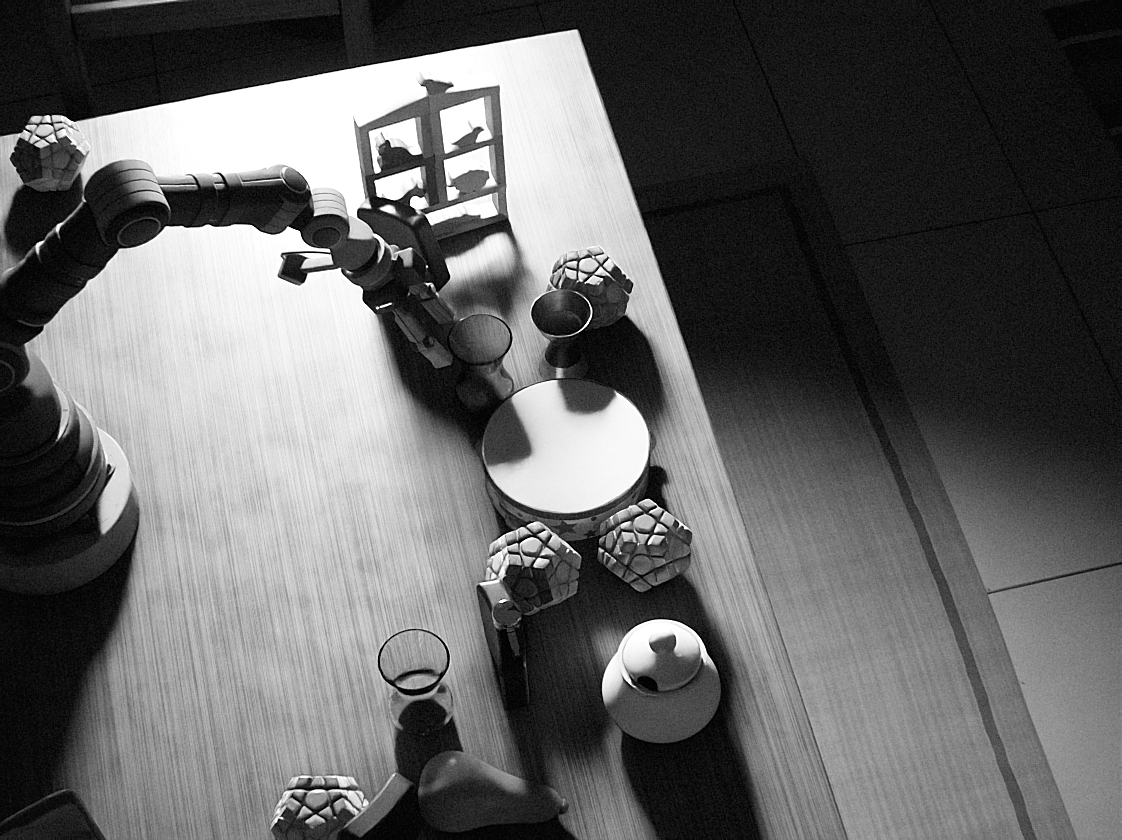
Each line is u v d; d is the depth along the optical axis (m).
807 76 3.425
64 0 2.603
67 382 2.120
